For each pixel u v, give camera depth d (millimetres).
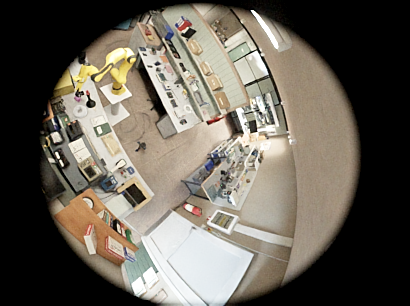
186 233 1492
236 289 579
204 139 3386
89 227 379
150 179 2093
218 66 1305
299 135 863
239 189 2170
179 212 2250
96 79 555
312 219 341
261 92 3457
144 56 1336
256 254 884
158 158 2270
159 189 2208
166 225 1831
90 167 706
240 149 3374
